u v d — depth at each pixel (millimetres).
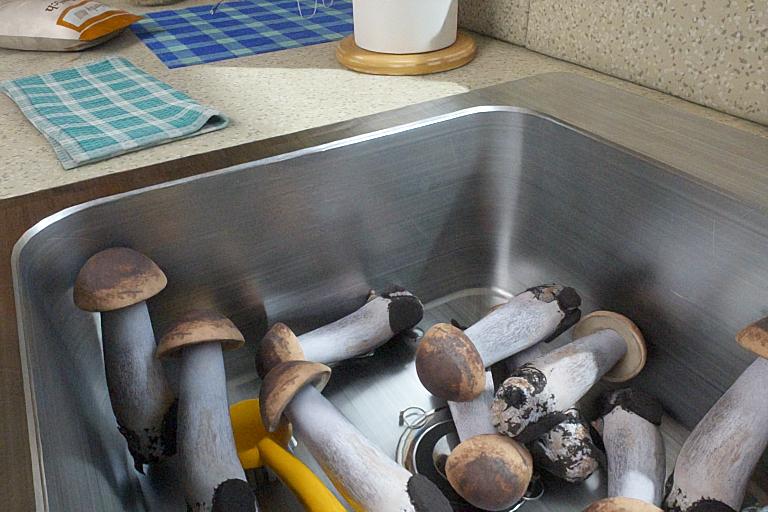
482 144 543
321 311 535
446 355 404
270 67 654
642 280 462
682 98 532
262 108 548
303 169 467
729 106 495
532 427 383
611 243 479
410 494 373
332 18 837
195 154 457
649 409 427
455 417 435
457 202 562
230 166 441
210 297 474
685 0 501
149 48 732
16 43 729
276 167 455
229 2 950
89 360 422
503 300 601
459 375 402
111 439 430
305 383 397
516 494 384
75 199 404
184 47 730
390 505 368
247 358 516
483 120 532
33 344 299
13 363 272
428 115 515
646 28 540
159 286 396
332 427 390
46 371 304
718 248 401
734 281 397
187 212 435
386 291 545
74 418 327
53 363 330
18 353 278
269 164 451
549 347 543
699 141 452
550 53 649
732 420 352
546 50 653
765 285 379
